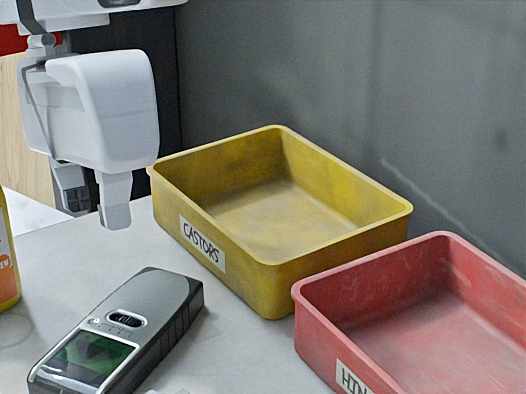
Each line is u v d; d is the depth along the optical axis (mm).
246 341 700
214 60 1109
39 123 646
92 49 1121
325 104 925
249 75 1044
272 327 715
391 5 791
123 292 709
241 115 1089
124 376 630
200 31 1119
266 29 983
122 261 796
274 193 891
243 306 739
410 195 845
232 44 1058
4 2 591
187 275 777
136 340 658
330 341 628
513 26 676
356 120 886
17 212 1139
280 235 825
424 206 831
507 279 675
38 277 775
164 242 822
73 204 684
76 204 685
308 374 667
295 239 819
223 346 695
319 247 707
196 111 1194
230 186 894
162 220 831
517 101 694
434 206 819
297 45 938
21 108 707
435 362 672
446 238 723
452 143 773
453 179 785
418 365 669
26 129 707
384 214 791
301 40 929
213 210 863
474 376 658
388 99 832
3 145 1681
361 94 866
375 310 720
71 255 804
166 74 1196
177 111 1231
